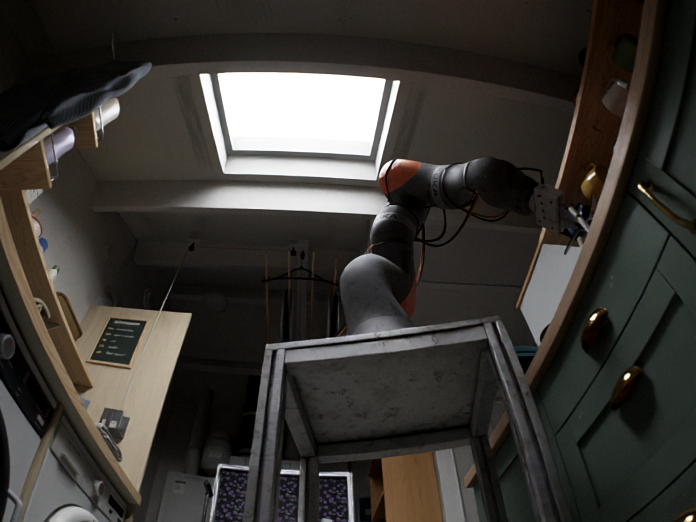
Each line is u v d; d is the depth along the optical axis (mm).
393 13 1268
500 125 1745
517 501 895
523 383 641
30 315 772
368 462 3486
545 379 855
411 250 1251
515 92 1346
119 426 1592
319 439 988
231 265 2879
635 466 507
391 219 1265
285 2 1238
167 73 1320
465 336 754
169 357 1970
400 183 1327
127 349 1970
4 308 723
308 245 2717
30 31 1179
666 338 490
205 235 2816
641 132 538
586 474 633
